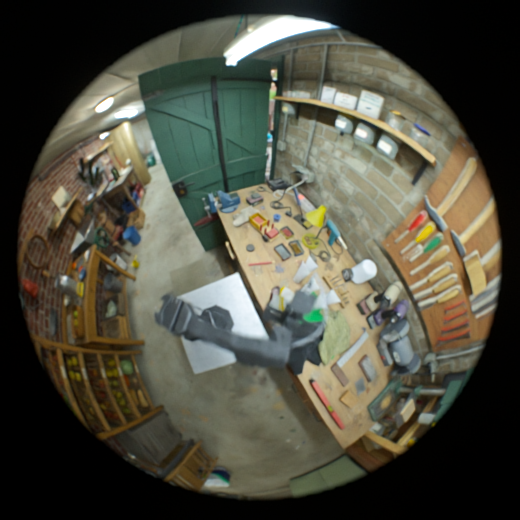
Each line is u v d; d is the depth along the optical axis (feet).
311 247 2.598
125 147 5.474
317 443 1.840
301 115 1.940
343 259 2.529
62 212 1.514
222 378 3.561
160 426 1.577
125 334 3.177
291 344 0.874
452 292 0.553
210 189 3.723
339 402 1.233
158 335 4.078
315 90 1.252
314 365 1.625
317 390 1.305
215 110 1.859
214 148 2.707
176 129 1.885
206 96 1.544
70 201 1.889
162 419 1.938
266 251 2.572
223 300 2.557
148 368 3.314
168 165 2.468
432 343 0.787
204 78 1.103
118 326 3.289
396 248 1.462
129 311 4.355
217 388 3.349
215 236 5.503
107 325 3.114
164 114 1.445
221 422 2.588
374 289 2.219
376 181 1.469
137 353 3.374
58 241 1.523
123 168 6.283
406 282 1.470
